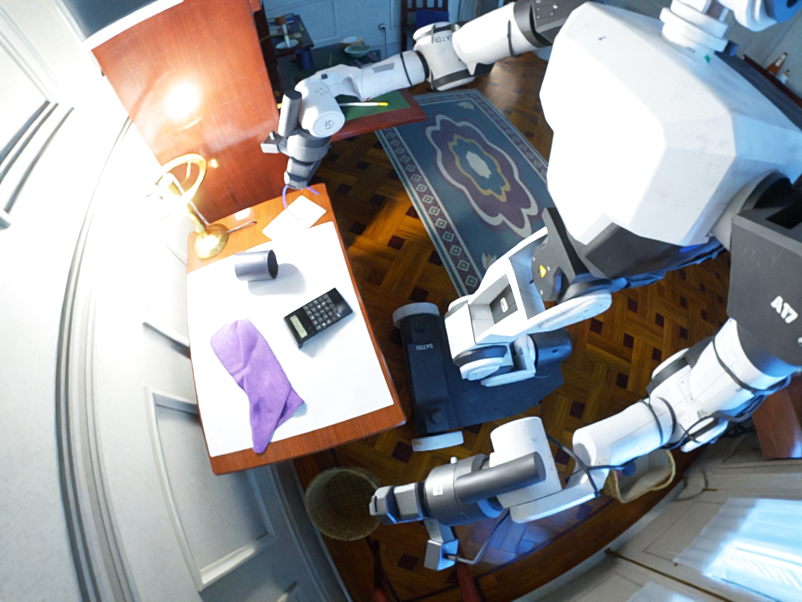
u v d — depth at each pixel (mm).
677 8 117
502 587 954
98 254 435
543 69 2747
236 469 592
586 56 200
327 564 969
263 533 719
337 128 521
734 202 147
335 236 855
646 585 605
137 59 412
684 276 1640
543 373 1195
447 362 1233
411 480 1185
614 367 1390
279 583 619
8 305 202
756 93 126
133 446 406
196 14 405
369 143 2009
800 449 485
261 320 748
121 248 544
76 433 261
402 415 666
